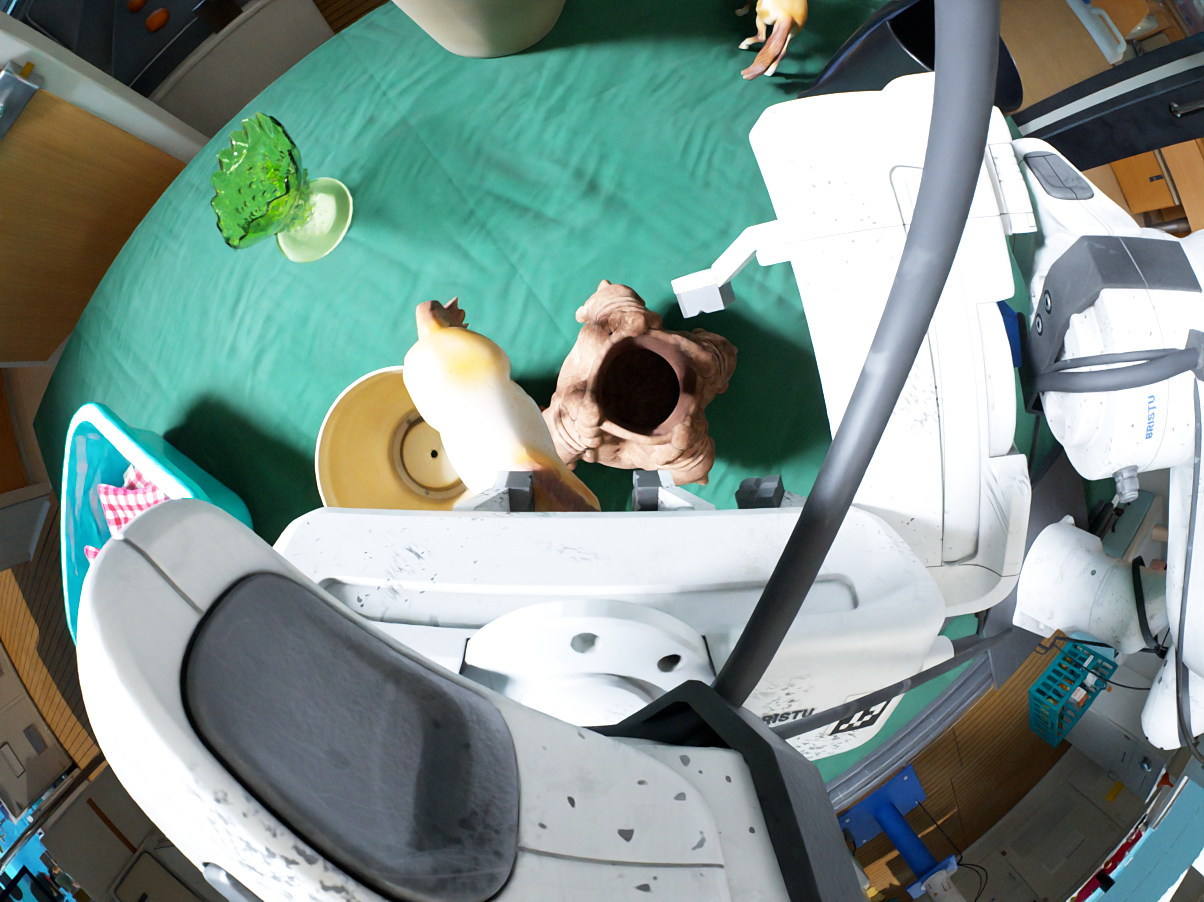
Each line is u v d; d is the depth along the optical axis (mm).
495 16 312
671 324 469
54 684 1104
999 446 122
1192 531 65
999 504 130
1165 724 176
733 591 123
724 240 462
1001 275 107
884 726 564
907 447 146
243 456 447
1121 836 810
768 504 193
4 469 792
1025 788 1688
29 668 1069
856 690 96
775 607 66
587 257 454
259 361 436
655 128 440
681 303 174
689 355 339
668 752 53
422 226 436
